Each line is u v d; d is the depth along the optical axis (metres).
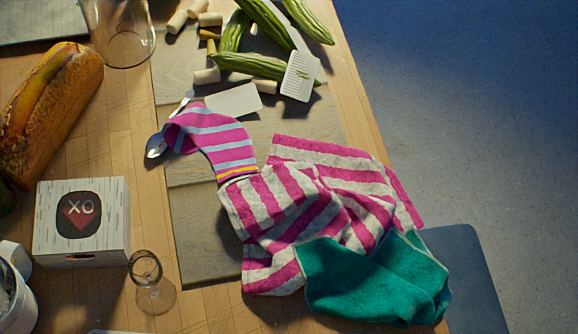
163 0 1.059
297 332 0.782
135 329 0.760
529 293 1.827
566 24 2.488
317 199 0.835
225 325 0.777
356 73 1.019
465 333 1.722
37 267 0.786
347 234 0.849
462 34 2.373
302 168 0.863
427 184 1.991
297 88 0.953
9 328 0.663
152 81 0.964
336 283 0.817
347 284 0.816
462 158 2.061
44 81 0.814
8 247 0.701
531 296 1.822
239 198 0.839
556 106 2.237
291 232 0.829
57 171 0.863
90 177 0.864
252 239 0.835
